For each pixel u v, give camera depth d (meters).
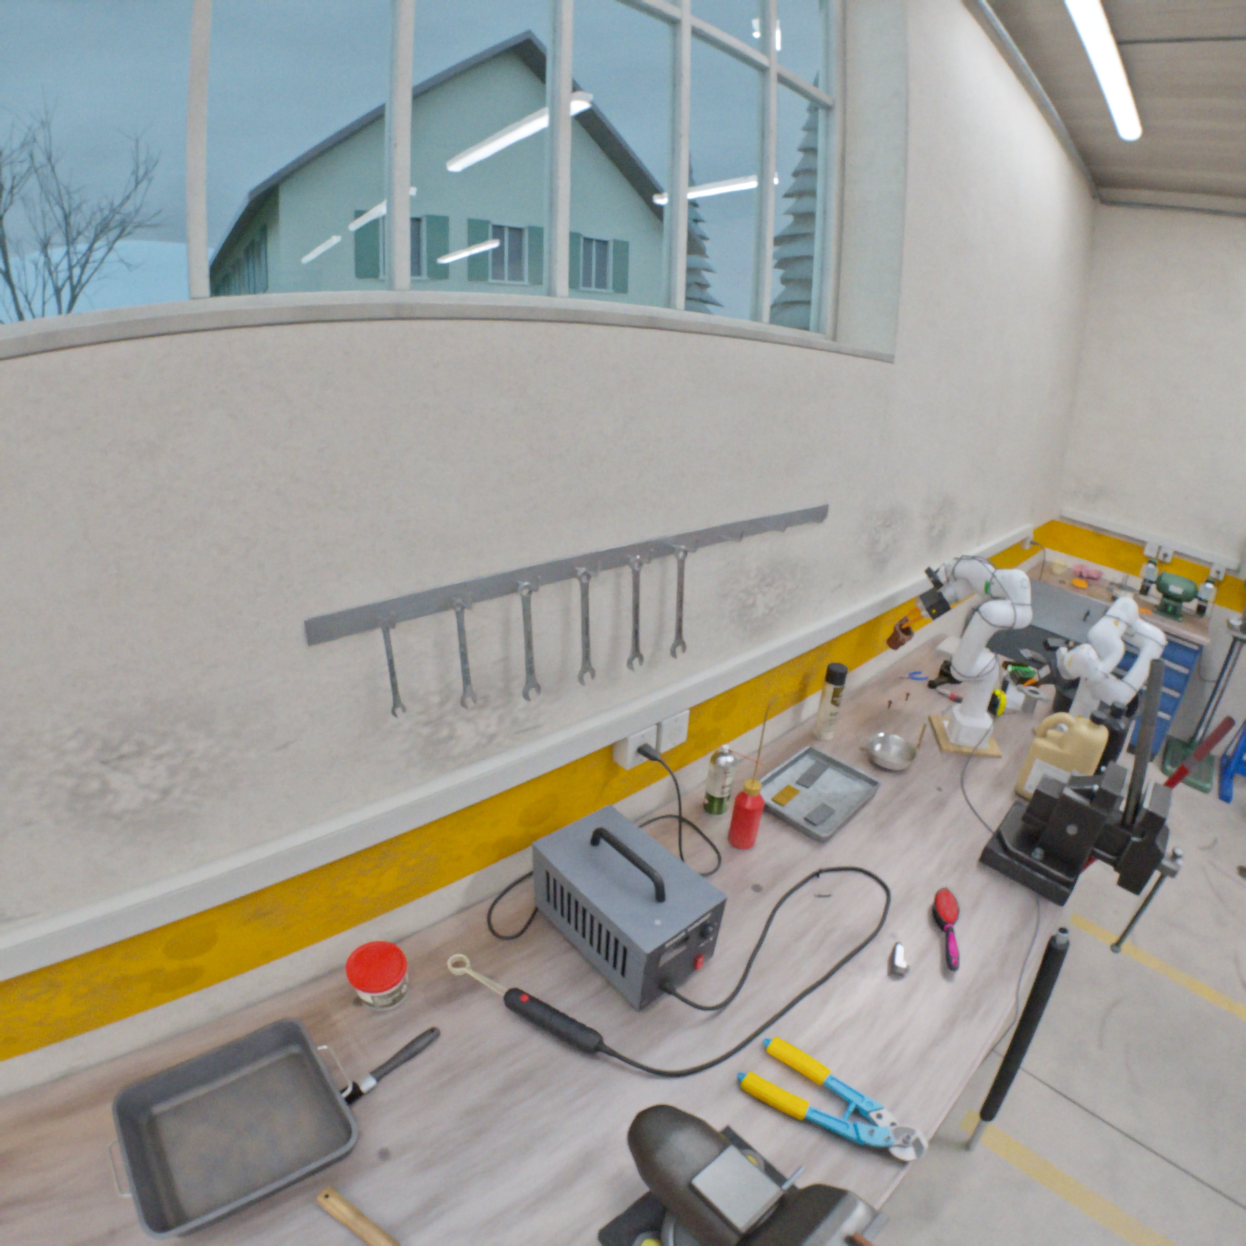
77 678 0.628
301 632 0.812
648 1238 0.587
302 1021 0.917
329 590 0.819
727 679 1.440
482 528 0.942
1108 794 1.047
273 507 0.731
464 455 0.880
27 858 0.629
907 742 1.682
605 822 1.182
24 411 0.501
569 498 1.027
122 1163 0.614
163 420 0.608
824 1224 0.452
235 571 0.726
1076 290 2.728
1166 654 2.736
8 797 0.598
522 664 1.085
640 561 1.122
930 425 1.828
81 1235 0.496
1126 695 1.446
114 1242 0.504
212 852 0.817
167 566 0.667
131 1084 0.690
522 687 1.103
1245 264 2.133
